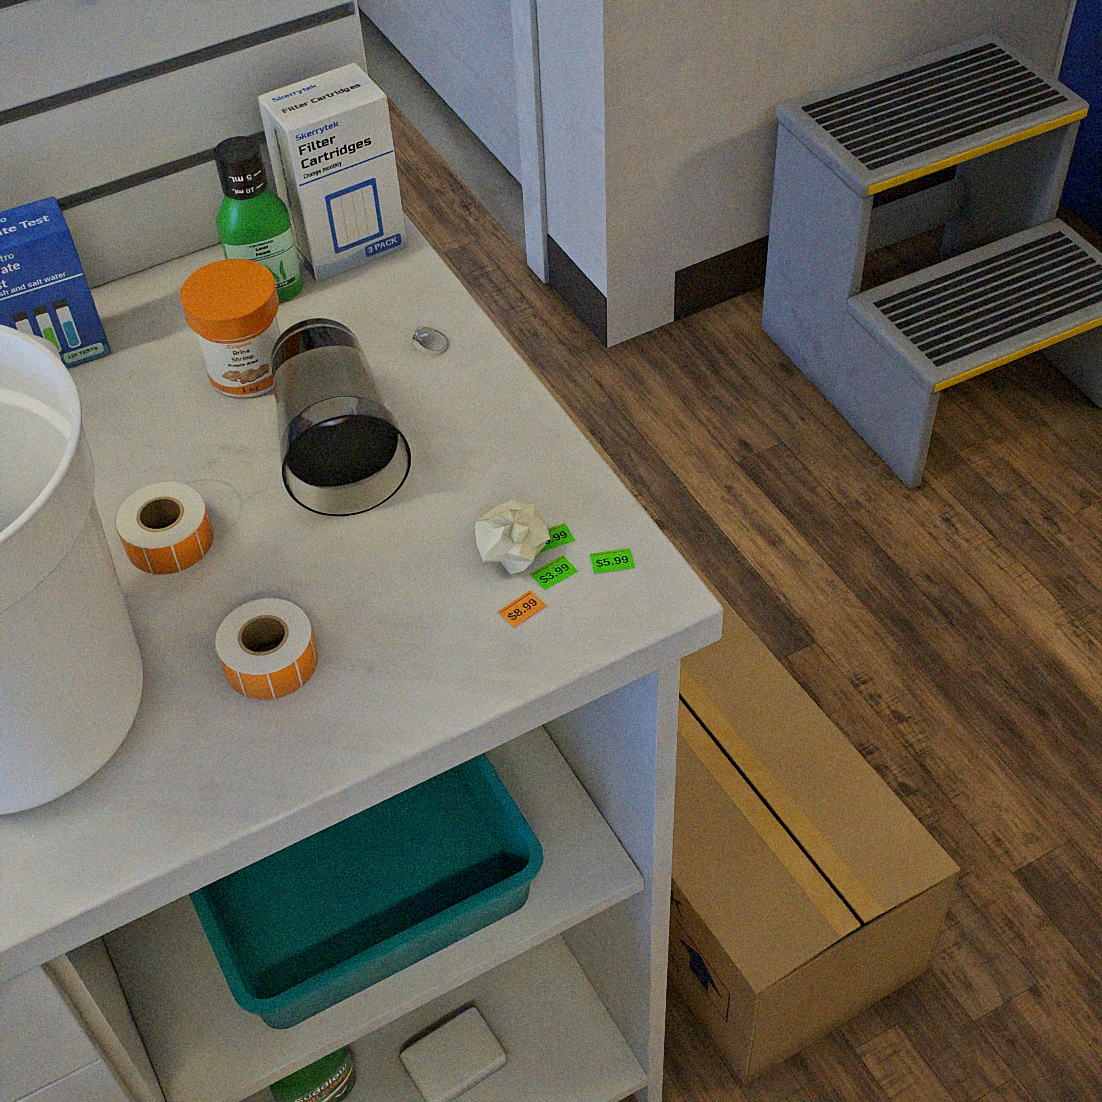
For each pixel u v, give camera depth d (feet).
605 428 7.483
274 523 3.174
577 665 2.907
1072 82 8.019
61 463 2.310
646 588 3.022
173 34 3.362
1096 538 6.904
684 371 7.724
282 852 4.158
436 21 8.924
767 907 4.952
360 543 3.129
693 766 5.298
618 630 2.957
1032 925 5.699
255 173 3.365
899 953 5.285
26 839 2.708
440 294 3.629
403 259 3.720
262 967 3.942
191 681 2.919
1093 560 6.822
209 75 3.470
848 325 7.075
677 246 7.615
